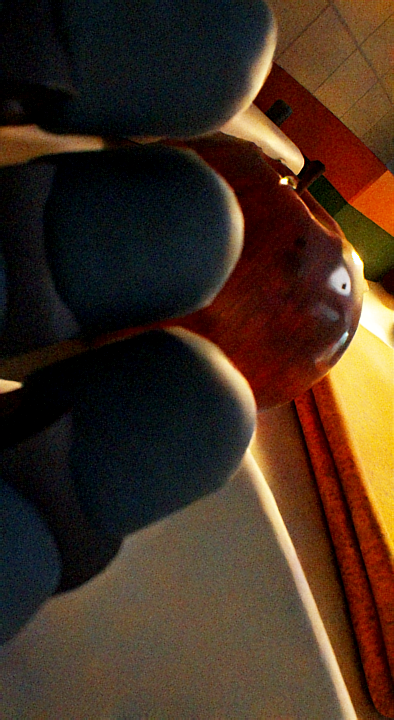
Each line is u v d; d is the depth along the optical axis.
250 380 0.100
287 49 0.456
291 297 0.090
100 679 0.052
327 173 0.289
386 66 0.571
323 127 0.287
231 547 0.055
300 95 0.294
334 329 0.099
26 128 0.118
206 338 0.092
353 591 0.129
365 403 0.209
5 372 0.104
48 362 0.115
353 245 0.368
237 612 0.051
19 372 0.107
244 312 0.089
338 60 0.513
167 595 0.054
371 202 0.299
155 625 0.053
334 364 0.109
